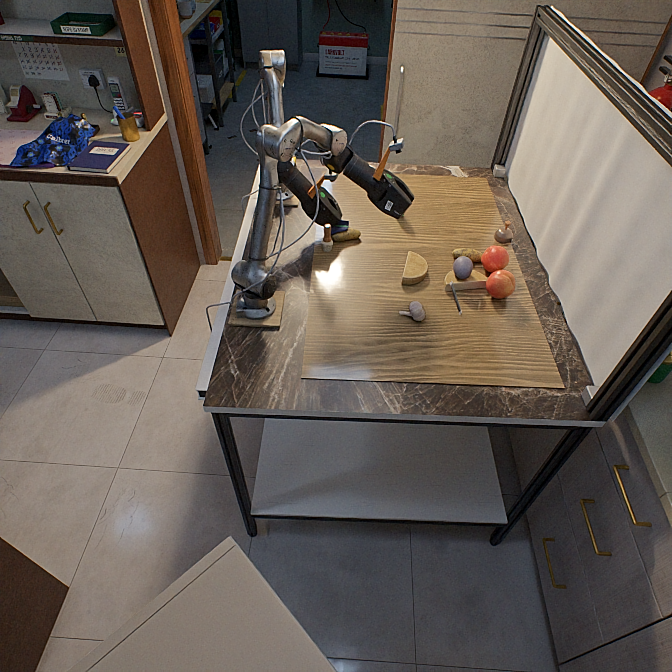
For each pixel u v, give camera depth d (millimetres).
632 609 1104
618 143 1132
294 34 4860
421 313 1302
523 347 1276
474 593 1665
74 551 1716
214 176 3563
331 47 4858
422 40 1877
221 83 4279
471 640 1567
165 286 2321
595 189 1226
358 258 1516
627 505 1087
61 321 2479
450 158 2227
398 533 1799
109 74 2073
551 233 1467
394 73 1971
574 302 1317
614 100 1076
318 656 623
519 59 1906
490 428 2131
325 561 1721
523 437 1829
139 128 2064
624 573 1143
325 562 1719
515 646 1560
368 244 1569
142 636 632
